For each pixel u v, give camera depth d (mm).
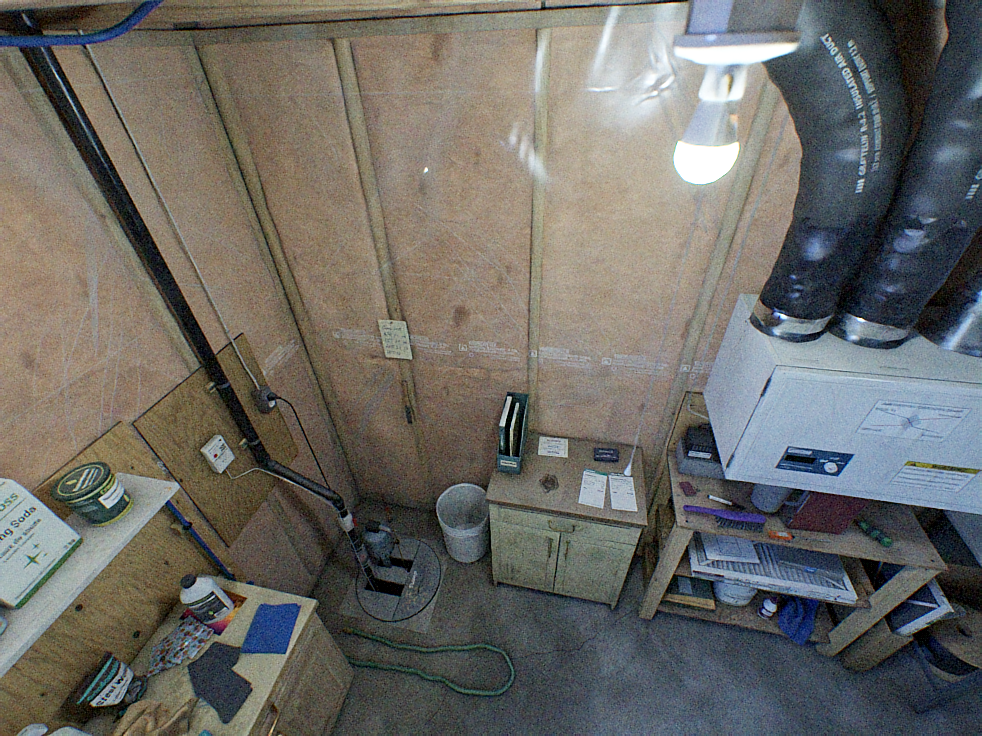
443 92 1303
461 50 1221
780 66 874
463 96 1293
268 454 1809
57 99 993
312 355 2105
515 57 1194
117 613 1294
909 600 1761
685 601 2080
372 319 1881
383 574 2423
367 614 2261
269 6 867
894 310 1082
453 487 2442
